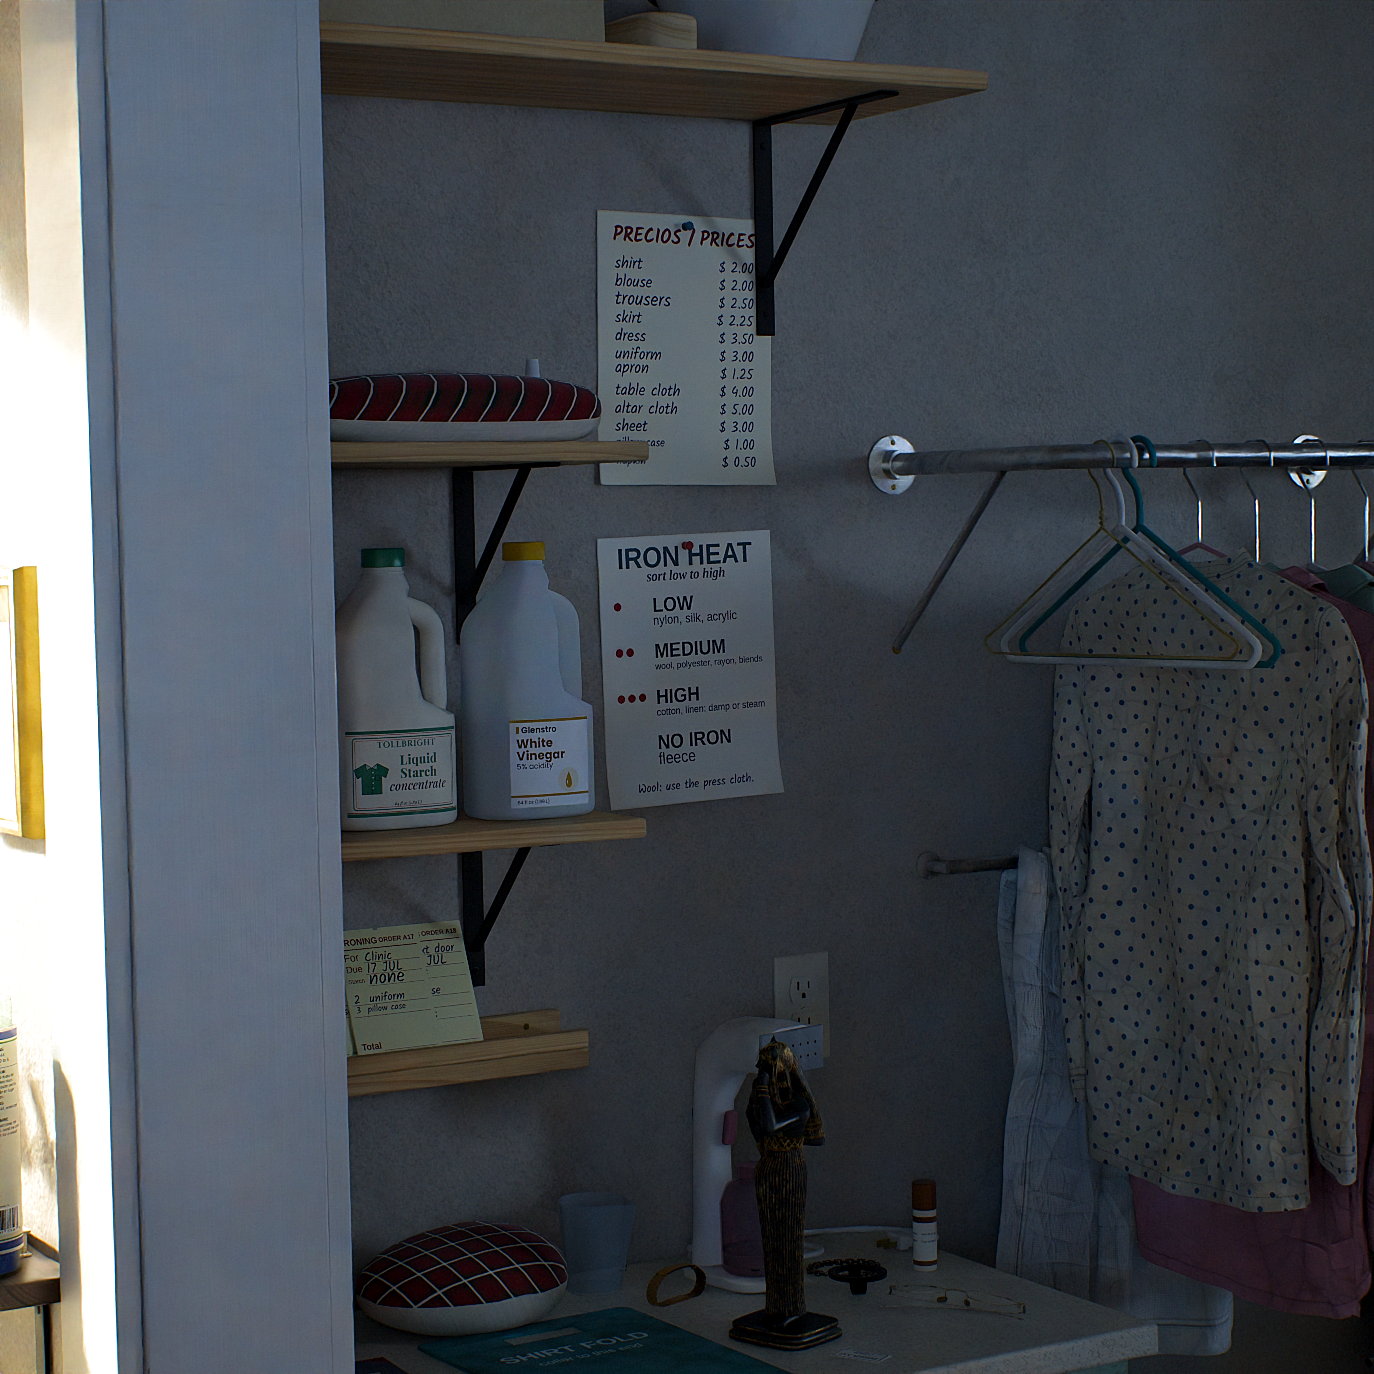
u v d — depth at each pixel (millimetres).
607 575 3007
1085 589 3328
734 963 3105
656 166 3021
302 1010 2092
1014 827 3289
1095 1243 3276
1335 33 3491
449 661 2920
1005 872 3263
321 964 2104
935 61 3195
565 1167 3009
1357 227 3520
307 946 2092
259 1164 2079
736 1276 2918
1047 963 3228
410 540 2893
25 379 2172
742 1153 3119
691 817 3071
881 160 3164
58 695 2079
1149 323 3362
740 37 2851
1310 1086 2885
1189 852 3033
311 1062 2097
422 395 2676
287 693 2077
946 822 3240
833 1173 3180
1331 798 2826
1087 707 3145
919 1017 3231
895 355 3182
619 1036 3036
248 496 2056
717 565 3075
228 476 2048
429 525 2903
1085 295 3313
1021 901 3219
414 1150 2920
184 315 2027
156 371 2018
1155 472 3374
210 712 2048
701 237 3050
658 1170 3066
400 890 2902
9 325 2198
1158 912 3101
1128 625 3092
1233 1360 3485
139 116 2005
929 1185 2963
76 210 2001
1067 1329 2747
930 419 3209
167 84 2015
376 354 2867
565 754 2820
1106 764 3129
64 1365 2134
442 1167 2937
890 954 3208
